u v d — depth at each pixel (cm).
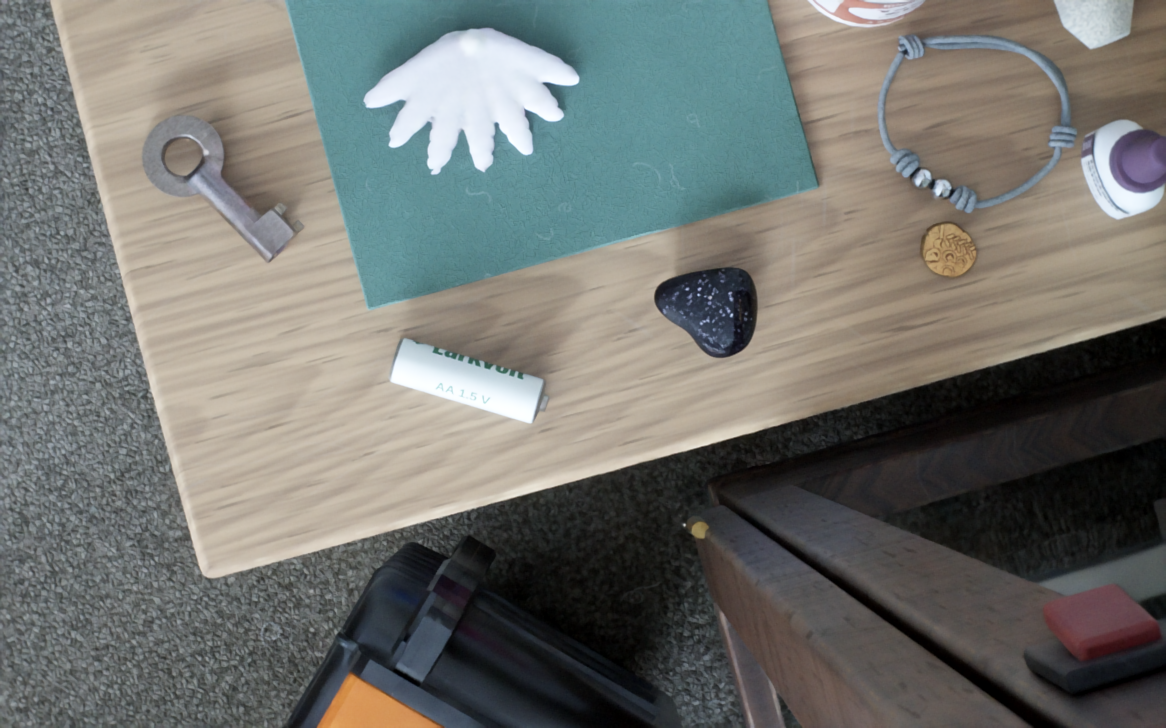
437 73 88.8
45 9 166.0
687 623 165.2
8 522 165.4
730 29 89.3
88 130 89.7
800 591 76.6
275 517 89.4
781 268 89.6
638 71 89.3
